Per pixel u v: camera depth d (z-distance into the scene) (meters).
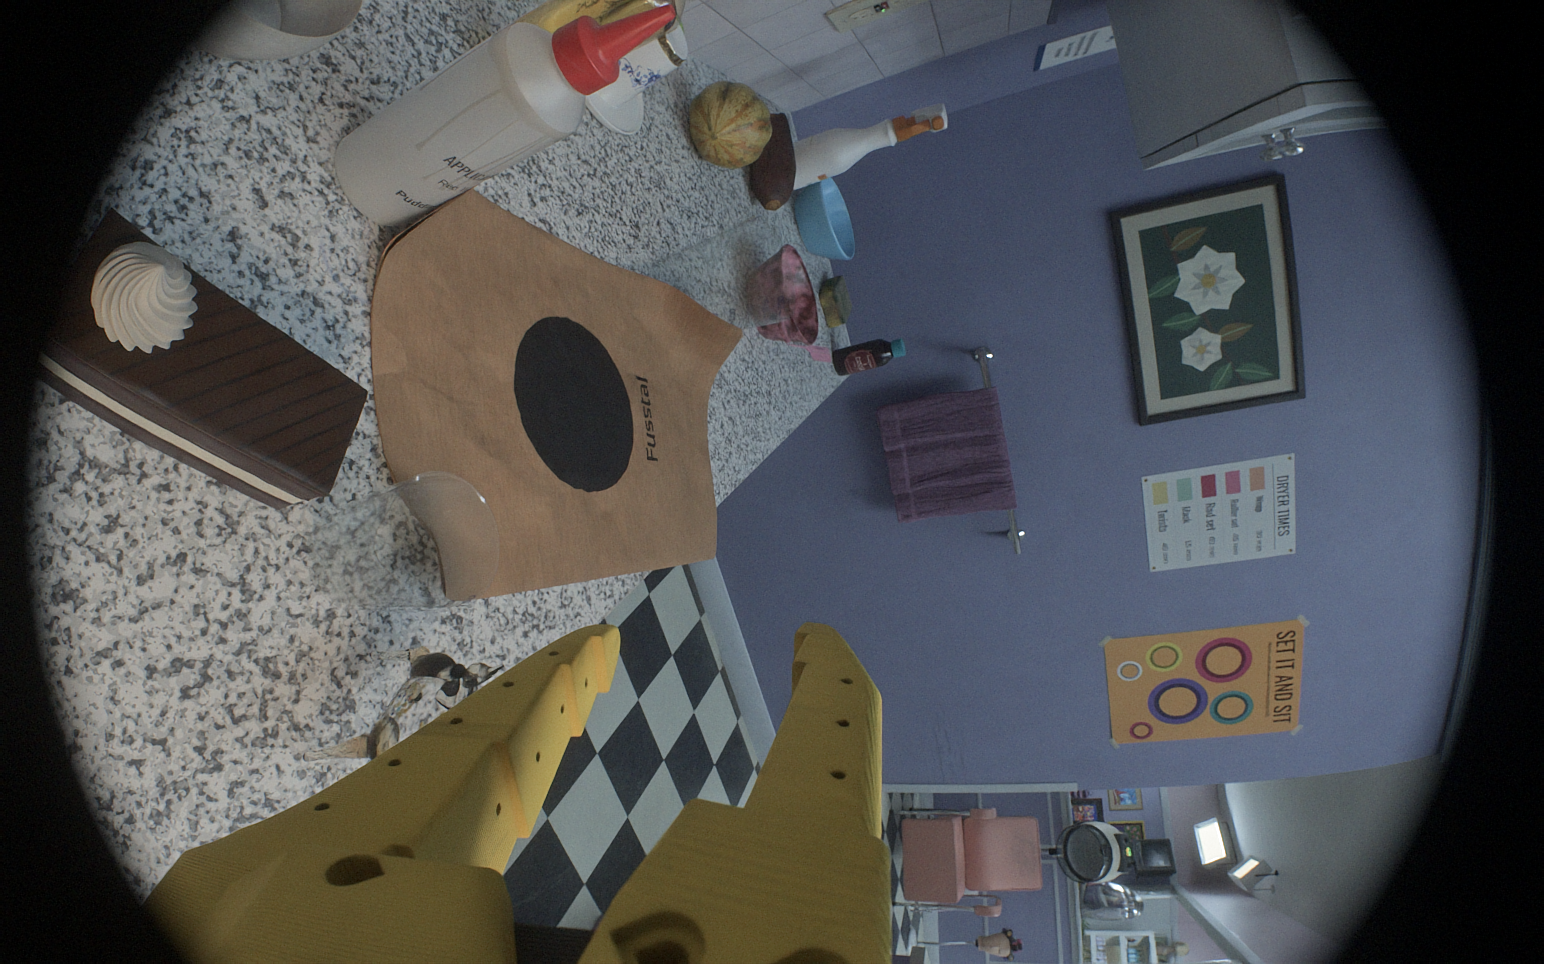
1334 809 4.450
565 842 1.553
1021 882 4.128
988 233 1.611
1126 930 8.957
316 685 0.262
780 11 0.688
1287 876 5.641
